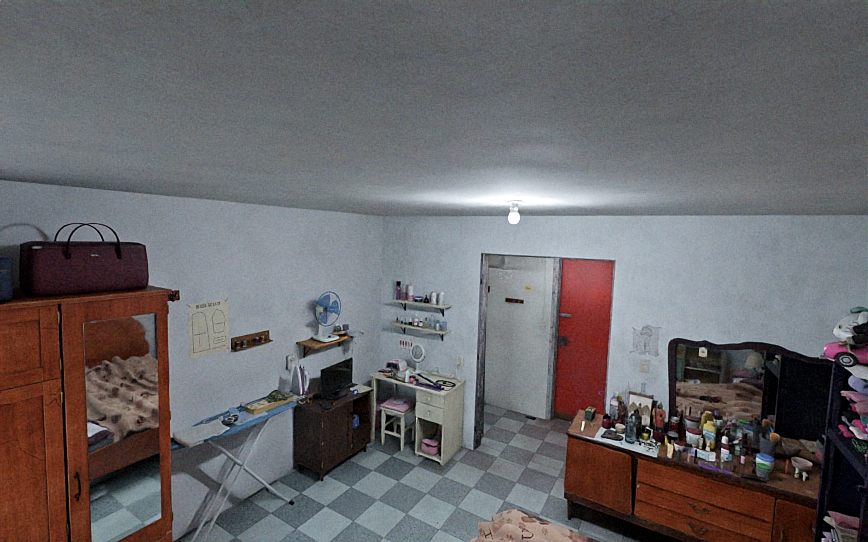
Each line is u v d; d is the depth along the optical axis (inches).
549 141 34.64
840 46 16.89
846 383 86.40
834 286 103.76
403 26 16.32
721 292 116.49
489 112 27.14
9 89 25.37
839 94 22.15
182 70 21.51
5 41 18.71
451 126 30.85
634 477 113.61
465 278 160.71
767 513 97.56
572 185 61.80
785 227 108.29
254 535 113.79
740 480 99.45
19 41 18.67
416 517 123.01
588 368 185.14
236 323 122.72
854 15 14.62
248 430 128.81
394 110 27.32
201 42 18.23
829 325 104.64
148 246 100.61
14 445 66.09
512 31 16.46
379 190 76.66
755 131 29.78
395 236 178.25
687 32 16.13
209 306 115.03
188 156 46.84
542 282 190.20
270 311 133.00
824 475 88.56
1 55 20.28
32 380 67.27
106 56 20.03
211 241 114.34
